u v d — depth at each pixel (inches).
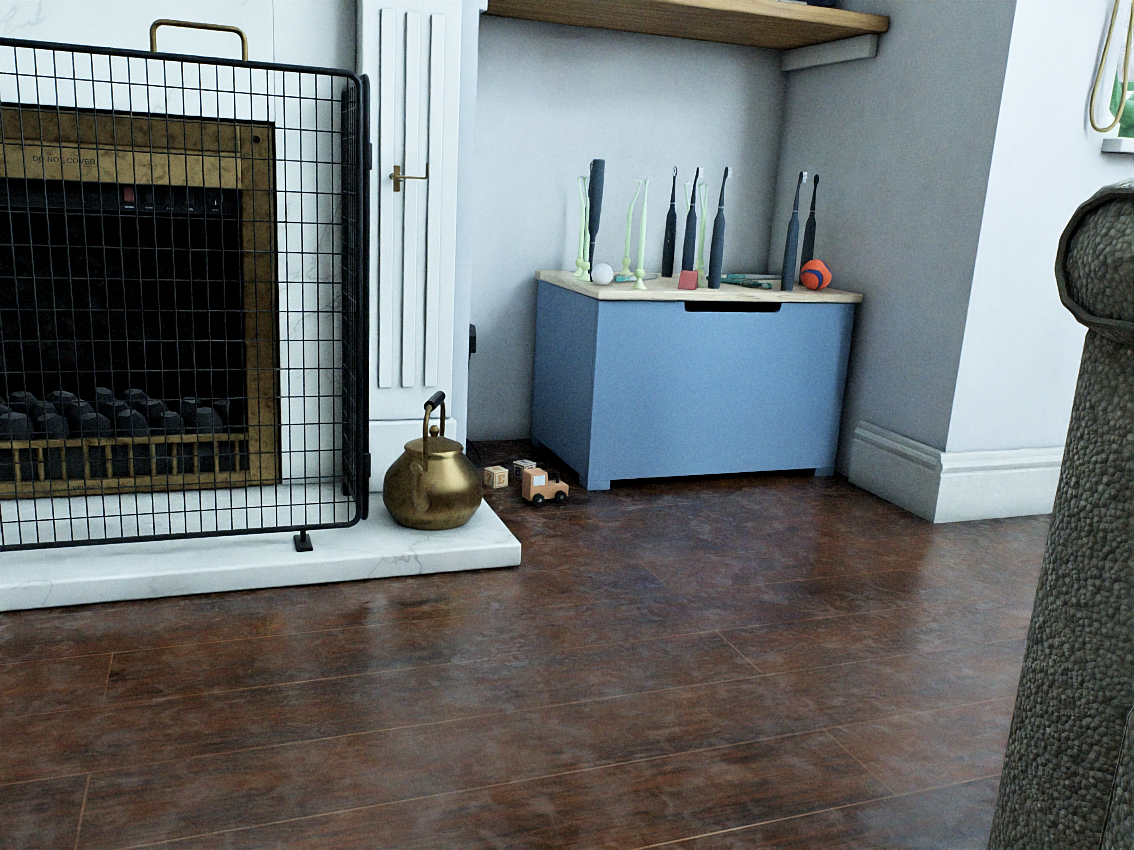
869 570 61.69
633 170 85.77
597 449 73.95
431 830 34.75
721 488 77.14
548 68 80.87
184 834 33.81
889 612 55.51
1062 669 26.46
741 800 37.48
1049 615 26.90
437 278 64.19
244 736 39.84
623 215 86.51
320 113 61.62
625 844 34.59
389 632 49.63
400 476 59.36
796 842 35.21
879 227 77.23
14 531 56.03
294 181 62.10
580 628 51.30
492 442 86.92
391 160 61.25
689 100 85.93
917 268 73.25
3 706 41.02
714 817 36.36
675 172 81.25
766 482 79.46
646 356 73.39
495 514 63.52
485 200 81.84
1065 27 65.27
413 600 53.55
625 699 44.42
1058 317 71.62
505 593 55.14
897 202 75.11
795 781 38.90
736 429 77.88
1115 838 22.32
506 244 83.45
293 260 63.31
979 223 67.20
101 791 35.86
